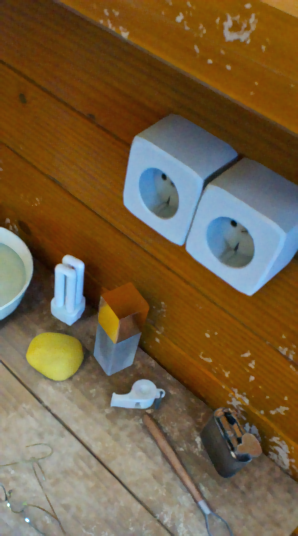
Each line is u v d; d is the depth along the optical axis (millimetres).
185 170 321
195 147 329
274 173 316
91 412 547
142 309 470
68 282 519
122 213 463
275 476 510
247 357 453
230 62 92
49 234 595
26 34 414
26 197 583
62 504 499
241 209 306
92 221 509
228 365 483
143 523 489
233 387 499
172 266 455
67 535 484
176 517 491
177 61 101
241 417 522
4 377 569
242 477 510
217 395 531
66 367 556
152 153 334
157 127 341
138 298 476
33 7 389
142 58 341
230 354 470
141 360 578
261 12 83
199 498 491
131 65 352
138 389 535
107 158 432
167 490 504
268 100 91
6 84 477
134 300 475
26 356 566
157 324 535
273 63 86
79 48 379
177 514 493
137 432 535
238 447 455
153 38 102
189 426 538
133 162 353
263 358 437
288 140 298
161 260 462
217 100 317
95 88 392
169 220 362
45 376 569
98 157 440
